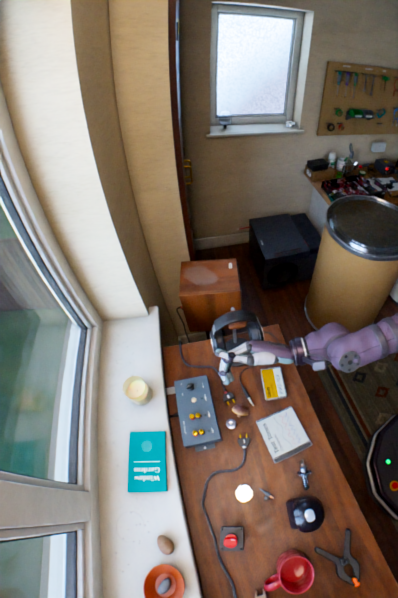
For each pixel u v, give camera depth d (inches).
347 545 14.72
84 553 9.66
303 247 80.58
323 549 14.78
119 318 33.53
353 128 91.74
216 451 23.00
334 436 47.65
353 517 17.54
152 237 43.92
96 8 21.36
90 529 11.44
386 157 106.05
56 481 11.97
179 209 43.17
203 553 13.57
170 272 49.38
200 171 80.60
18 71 15.86
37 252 21.20
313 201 97.71
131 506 14.97
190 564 11.75
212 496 18.62
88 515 12.16
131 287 31.41
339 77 77.60
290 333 71.27
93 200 24.03
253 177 88.59
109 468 17.48
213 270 45.21
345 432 48.47
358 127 92.28
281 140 85.31
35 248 20.96
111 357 28.51
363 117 85.97
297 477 21.36
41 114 18.30
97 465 17.28
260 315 75.45
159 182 39.49
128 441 20.47
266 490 19.88
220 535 14.44
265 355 19.81
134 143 35.10
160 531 13.69
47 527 8.41
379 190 87.52
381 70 83.69
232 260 47.79
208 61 65.40
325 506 18.63
